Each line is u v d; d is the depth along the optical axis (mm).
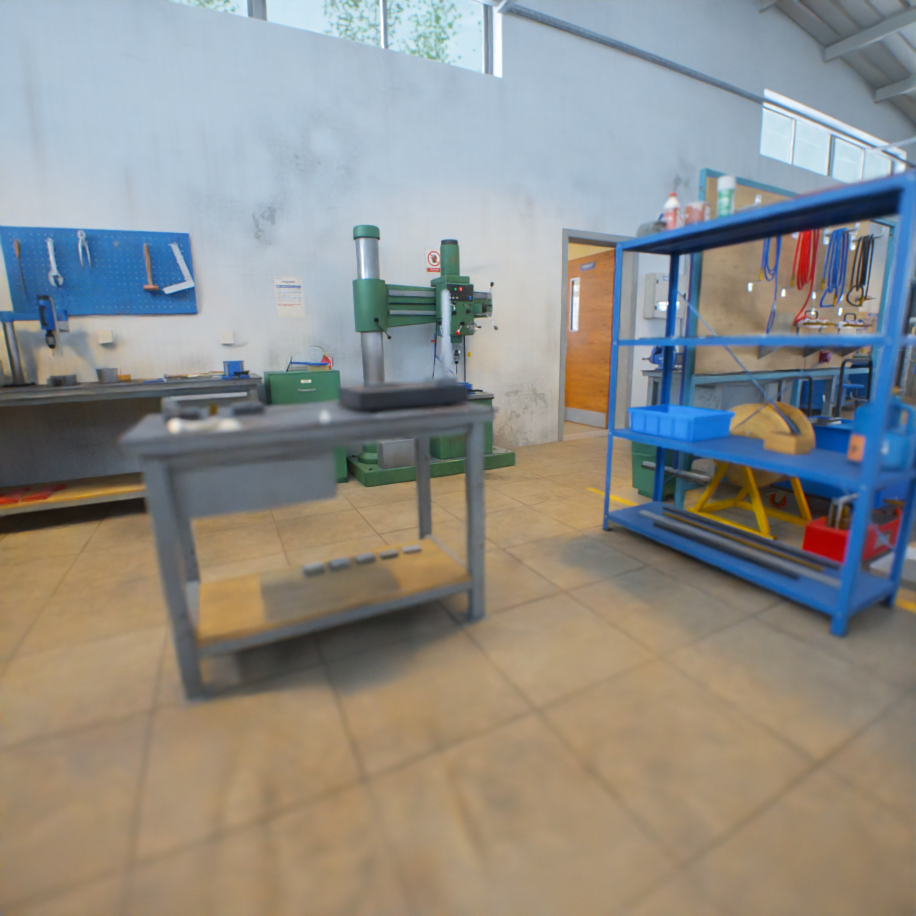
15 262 2862
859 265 3042
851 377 6956
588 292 5712
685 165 5164
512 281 4490
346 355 3940
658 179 5032
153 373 3350
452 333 3733
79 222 2984
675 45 4792
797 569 1874
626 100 4656
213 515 1355
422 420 1500
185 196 3219
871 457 1461
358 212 3754
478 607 1785
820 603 1652
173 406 1611
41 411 3094
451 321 3709
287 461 1419
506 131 4164
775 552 2035
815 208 1665
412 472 3674
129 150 3022
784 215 1767
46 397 2534
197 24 3034
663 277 5134
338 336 3881
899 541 1741
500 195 4262
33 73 2717
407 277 4037
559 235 4619
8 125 2719
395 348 4115
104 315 3150
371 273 3504
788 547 2080
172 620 1311
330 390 3474
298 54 3337
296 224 3572
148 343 3299
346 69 3498
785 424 2363
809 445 1876
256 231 3461
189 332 3401
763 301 2802
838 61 6037
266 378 3465
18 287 2894
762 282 2765
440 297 3718
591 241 4883
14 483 3100
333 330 3853
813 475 1630
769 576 1850
